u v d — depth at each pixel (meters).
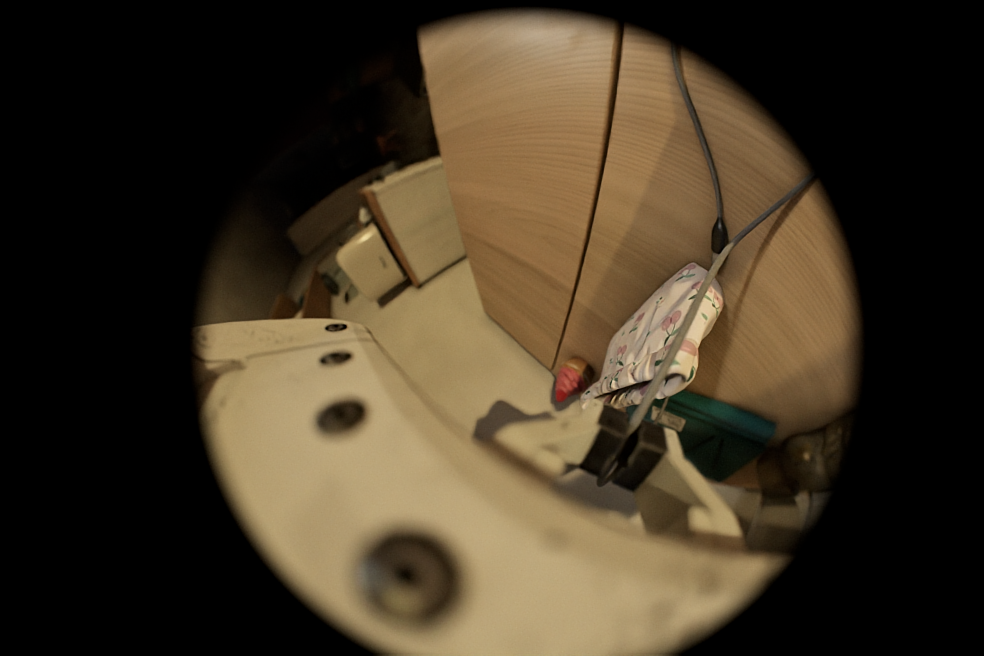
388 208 0.363
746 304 0.069
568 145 0.089
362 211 0.391
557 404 0.457
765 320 0.060
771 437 0.067
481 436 0.421
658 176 0.068
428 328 0.572
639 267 0.132
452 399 0.464
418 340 0.551
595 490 0.350
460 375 0.496
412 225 0.467
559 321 0.291
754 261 0.051
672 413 0.169
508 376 0.494
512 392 0.473
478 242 0.304
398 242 0.470
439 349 0.535
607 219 0.122
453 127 0.121
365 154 1.863
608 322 0.209
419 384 0.482
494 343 0.541
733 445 0.104
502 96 0.068
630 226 0.112
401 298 0.650
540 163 0.117
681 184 0.061
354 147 1.483
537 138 0.096
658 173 0.066
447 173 0.205
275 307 0.396
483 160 0.149
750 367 0.084
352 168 2.443
